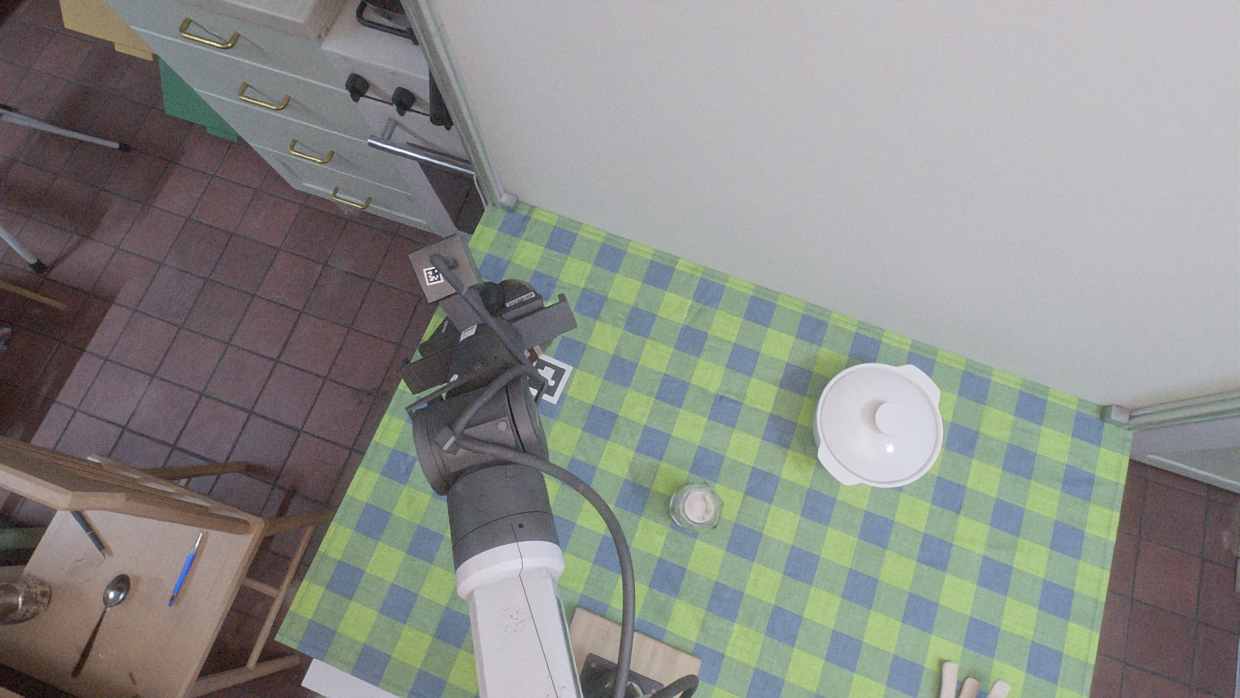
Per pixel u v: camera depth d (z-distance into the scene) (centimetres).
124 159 186.2
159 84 193.2
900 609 66.3
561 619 29.9
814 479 70.1
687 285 76.7
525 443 34.6
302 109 119.8
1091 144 38.5
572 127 59.0
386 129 103.6
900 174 47.7
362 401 164.8
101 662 107.1
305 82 109.0
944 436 71.1
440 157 101.7
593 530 68.9
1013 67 35.6
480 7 48.0
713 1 39.2
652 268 77.3
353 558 68.5
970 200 47.5
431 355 48.0
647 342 74.7
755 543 68.3
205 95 129.4
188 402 165.5
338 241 177.8
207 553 111.7
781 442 71.3
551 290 76.8
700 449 71.2
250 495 158.6
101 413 165.1
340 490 158.7
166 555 111.7
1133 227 43.7
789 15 38.0
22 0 203.0
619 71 48.9
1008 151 41.5
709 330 75.0
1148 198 40.8
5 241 179.3
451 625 66.5
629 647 29.4
